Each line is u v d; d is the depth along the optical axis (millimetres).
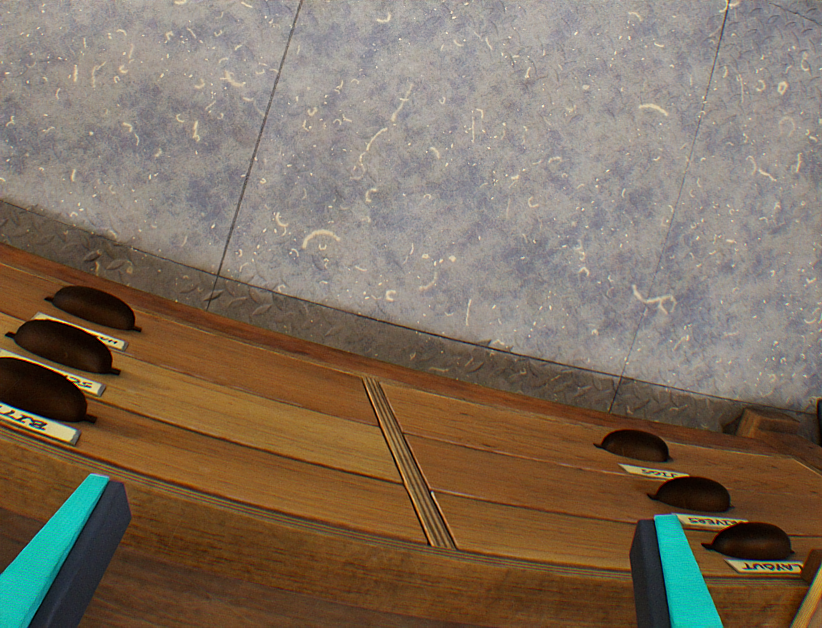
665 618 68
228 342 922
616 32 1208
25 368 576
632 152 1197
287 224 1140
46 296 857
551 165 1183
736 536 617
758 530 620
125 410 634
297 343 1031
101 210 1116
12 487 496
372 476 650
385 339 1141
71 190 1113
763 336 1199
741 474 881
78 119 1122
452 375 1146
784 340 1202
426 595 518
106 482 92
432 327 1149
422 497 627
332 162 1152
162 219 1123
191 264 1122
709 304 1193
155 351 804
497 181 1173
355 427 760
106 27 1135
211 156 1136
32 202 1106
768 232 1211
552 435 901
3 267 903
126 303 941
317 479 609
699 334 1188
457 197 1166
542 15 1198
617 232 1186
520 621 523
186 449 591
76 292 841
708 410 1181
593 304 1174
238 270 1128
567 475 767
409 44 1175
